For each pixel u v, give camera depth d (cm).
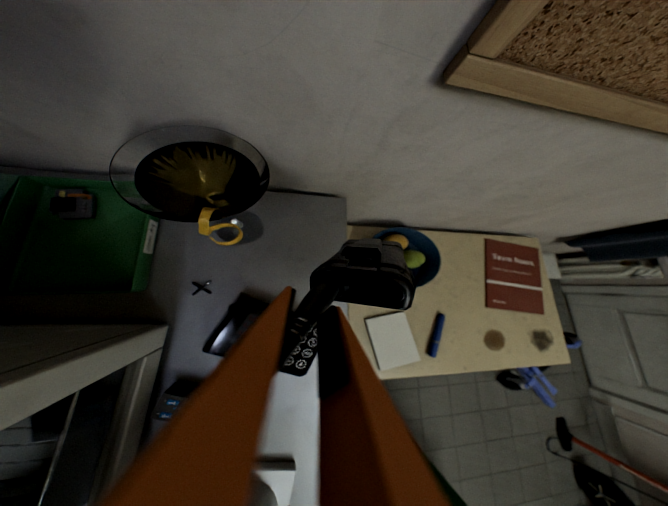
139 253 26.1
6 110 20.6
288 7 12.7
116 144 25.5
